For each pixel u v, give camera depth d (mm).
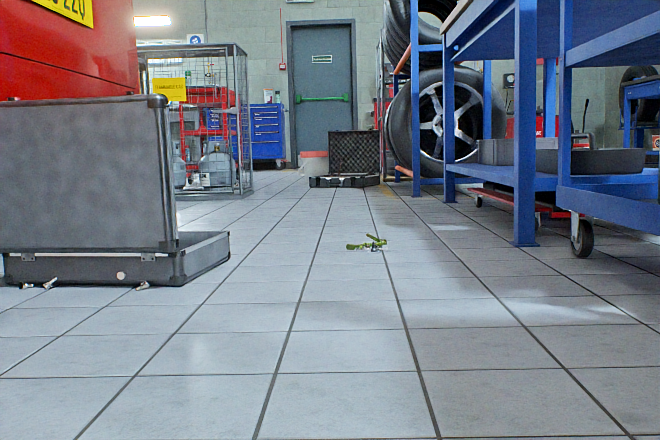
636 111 6994
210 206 3400
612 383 779
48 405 764
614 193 1650
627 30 1227
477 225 2296
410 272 1491
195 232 1733
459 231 2155
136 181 1336
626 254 1636
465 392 765
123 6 2534
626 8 1954
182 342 999
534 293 1250
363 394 768
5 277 1471
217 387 806
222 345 978
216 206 3392
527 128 1768
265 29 8744
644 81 6166
